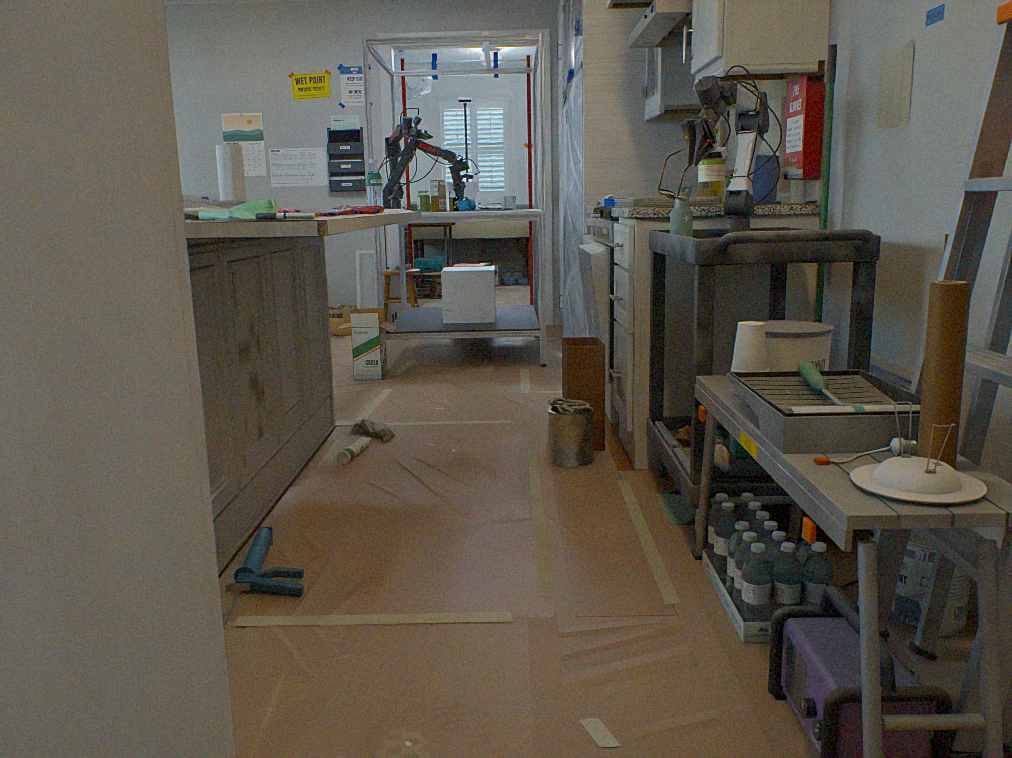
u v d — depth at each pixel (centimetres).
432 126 1044.9
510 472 308.3
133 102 52.0
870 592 127.6
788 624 160.3
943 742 135.2
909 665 175.7
